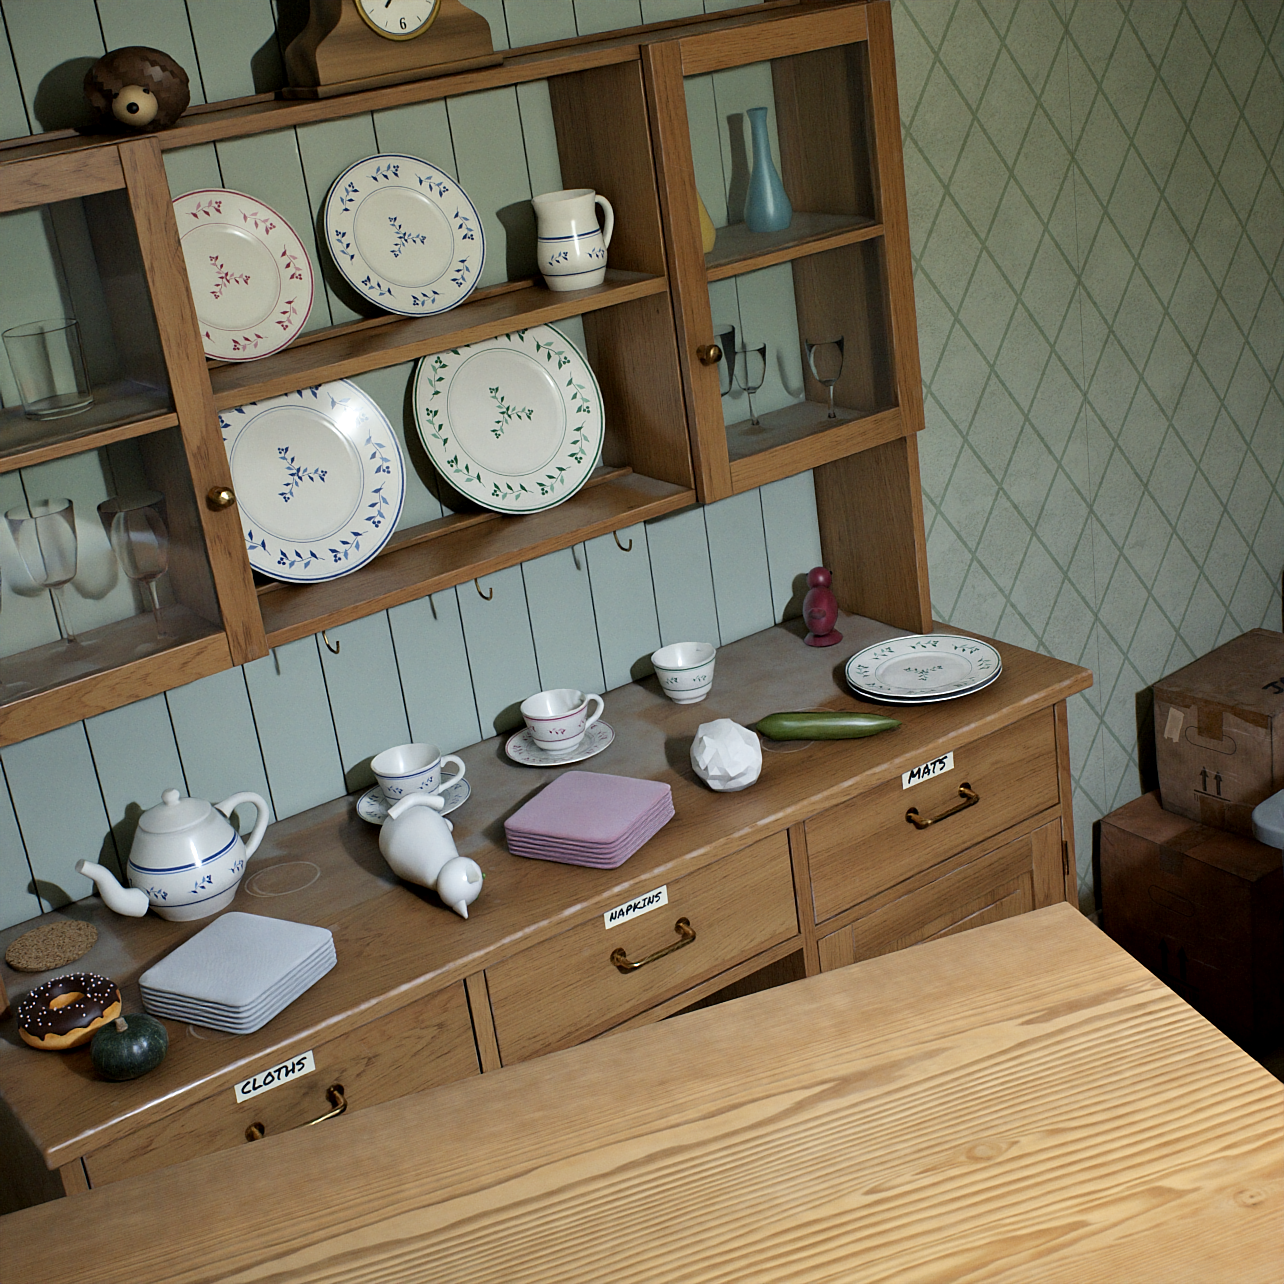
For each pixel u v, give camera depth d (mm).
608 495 2354
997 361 2907
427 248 2226
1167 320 3111
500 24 2264
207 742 2245
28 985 2025
